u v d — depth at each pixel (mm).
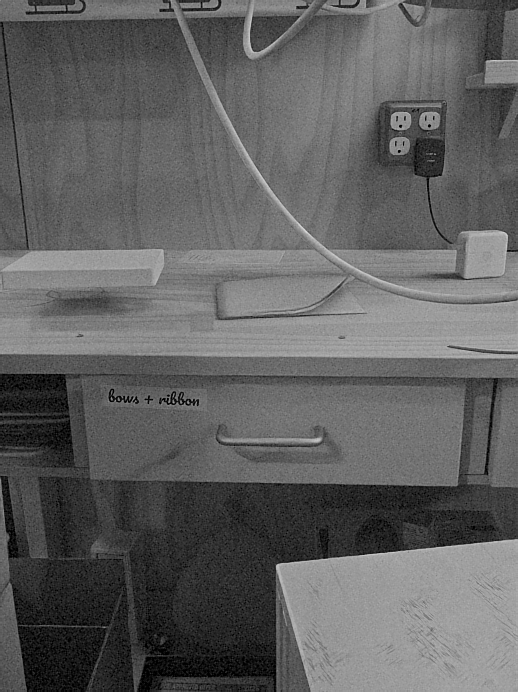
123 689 1112
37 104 1179
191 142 1184
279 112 1161
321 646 369
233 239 1232
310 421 694
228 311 803
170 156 1193
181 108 1168
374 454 701
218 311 807
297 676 391
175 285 956
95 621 1147
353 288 927
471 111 1144
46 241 1252
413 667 354
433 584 418
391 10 1104
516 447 690
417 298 376
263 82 1148
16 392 838
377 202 1198
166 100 1165
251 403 692
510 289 912
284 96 1153
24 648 1169
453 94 1137
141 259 840
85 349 682
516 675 348
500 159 1165
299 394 686
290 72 1141
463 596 407
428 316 787
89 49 1147
